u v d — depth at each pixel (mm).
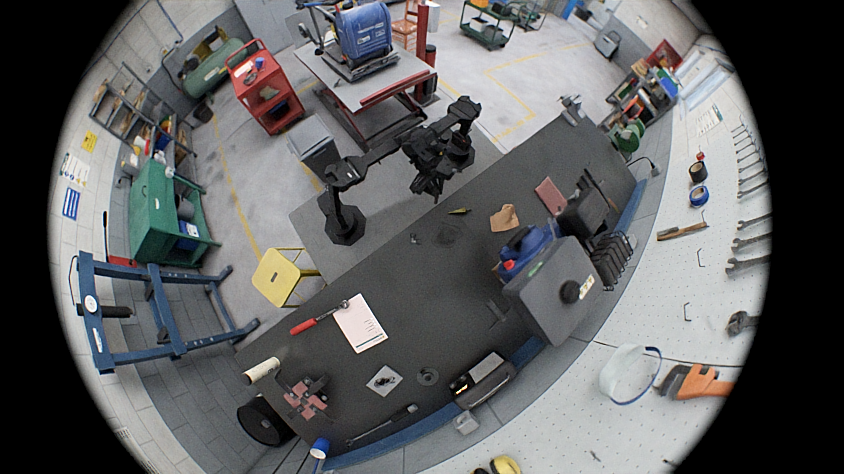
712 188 247
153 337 695
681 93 790
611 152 1026
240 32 1814
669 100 1069
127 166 811
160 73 1177
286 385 666
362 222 1055
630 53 2206
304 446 850
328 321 810
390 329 809
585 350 483
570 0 2457
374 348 790
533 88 2243
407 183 1110
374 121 2051
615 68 2726
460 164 1129
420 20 1160
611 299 583
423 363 778
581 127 1054
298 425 678
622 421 172
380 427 684
